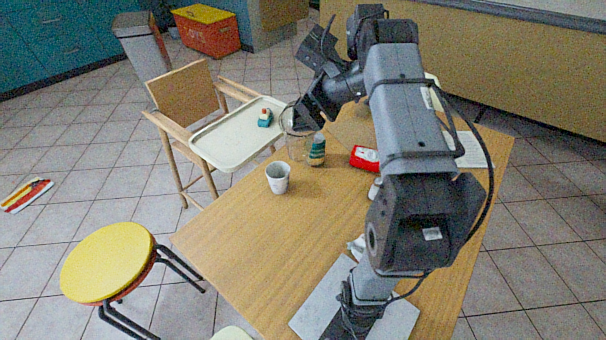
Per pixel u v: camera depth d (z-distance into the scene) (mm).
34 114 2374
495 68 1900
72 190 1751
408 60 289
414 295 599
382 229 244
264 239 699
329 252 673
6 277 1349
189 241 696
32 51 2481
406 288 610
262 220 740
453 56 2025
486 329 1179
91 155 1991
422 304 586
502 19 1719
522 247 1456
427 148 239
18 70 2465
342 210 763
